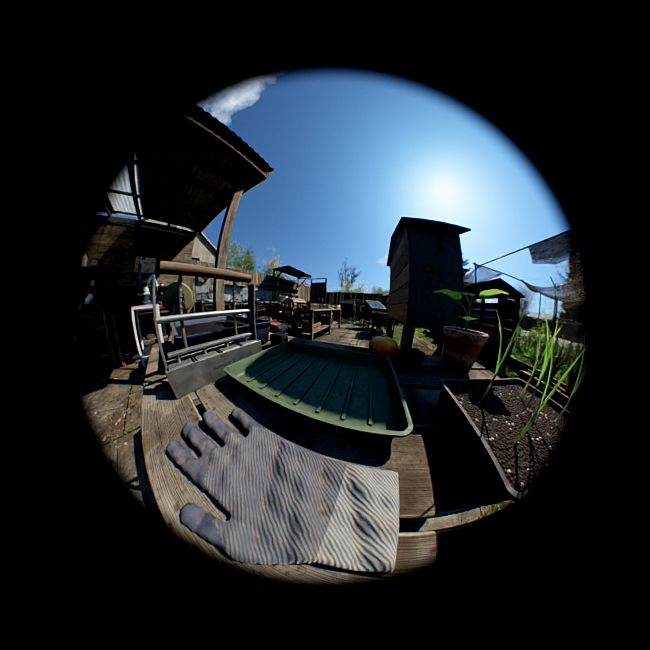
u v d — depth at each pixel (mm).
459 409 71
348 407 150
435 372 227
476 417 55
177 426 53
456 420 71
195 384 122
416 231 468
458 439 56
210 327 324
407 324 583
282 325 1585
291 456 70
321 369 254
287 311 2391
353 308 5258
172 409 67
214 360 163
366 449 87
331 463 69
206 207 820
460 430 59
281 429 107
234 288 221
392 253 1009
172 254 1006
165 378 107
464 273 8929
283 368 248
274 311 4360
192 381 118
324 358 315
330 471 61
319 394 177
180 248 1120
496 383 82
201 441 52
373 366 275
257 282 3484
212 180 436
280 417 125
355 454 82
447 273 451
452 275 440
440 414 108
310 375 231
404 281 641
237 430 89
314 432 110
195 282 1695
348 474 57
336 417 132
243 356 231
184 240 1134
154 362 125
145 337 685
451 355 211
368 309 4160
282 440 87
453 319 476
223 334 240
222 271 174
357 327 4335
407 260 555
